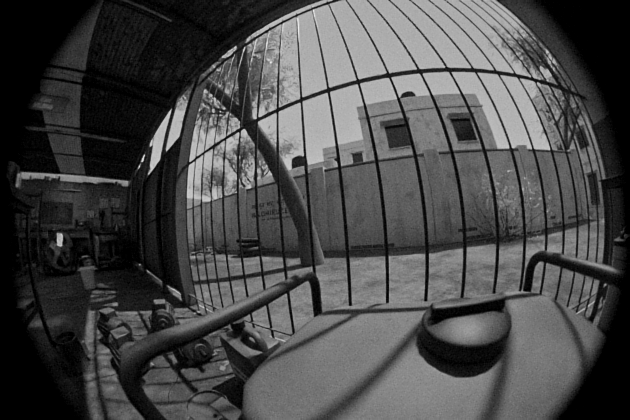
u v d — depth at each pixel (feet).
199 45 3.136
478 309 0.360
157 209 4.155
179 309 3.125
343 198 1.822
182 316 2.818
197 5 1.502
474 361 0.242
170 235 3.988
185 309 3.189
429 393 0.234
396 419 0.197
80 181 5.614
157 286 4.499
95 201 7.159
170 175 4.119
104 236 5.806
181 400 0.808
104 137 4.290
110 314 1.235
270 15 2.726
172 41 2.400
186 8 1.417
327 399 0.307
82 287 2.173
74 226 4.925
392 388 0.295
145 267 5.892
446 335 0.344
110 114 3.668
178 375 1.176
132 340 1.040
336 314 0.872
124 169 8.817
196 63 3.921
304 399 0.316
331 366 0.447
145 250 6.049
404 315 0.680
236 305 0.659
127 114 4.487
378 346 0.497
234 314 0.617
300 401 0.309
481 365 0.227
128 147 6.864
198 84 3.658
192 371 1.344
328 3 1.854
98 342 0.832
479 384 0.177
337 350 0.535
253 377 0.422
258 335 1.261
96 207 7.280
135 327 1.814
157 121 6.315
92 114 2.660
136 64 2.384
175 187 3.463
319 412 0.266
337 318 0.818
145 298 3.274
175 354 1.565
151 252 5.337
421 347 0.413
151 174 5.558
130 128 5.498
